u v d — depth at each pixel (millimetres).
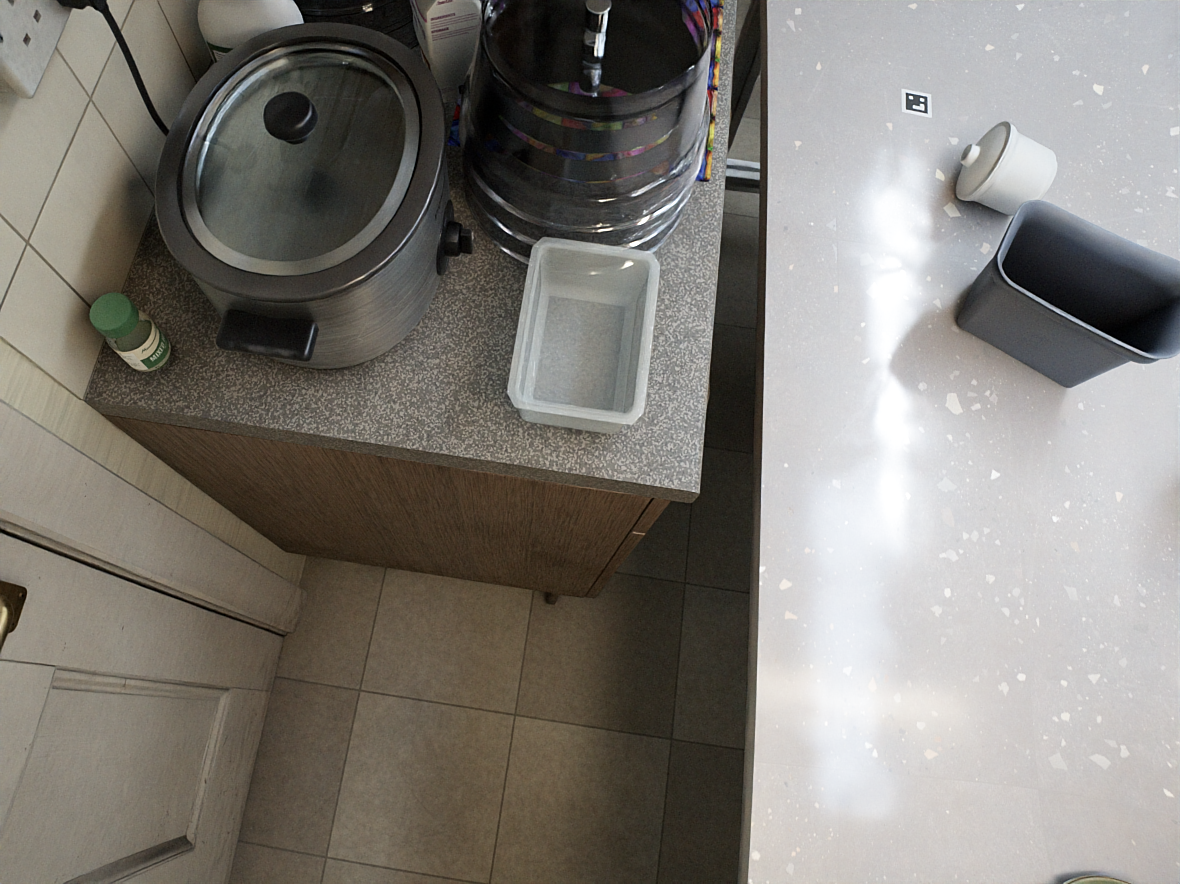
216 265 622
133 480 882
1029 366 958
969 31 1146
